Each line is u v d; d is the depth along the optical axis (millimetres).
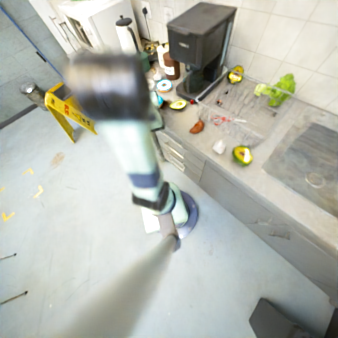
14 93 2060
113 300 109
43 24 1871
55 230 1412
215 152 631
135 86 164
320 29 519
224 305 1045
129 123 233
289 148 784
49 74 2214
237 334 973
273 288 1061
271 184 543
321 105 675
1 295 1210
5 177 1766
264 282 1081
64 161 1789
